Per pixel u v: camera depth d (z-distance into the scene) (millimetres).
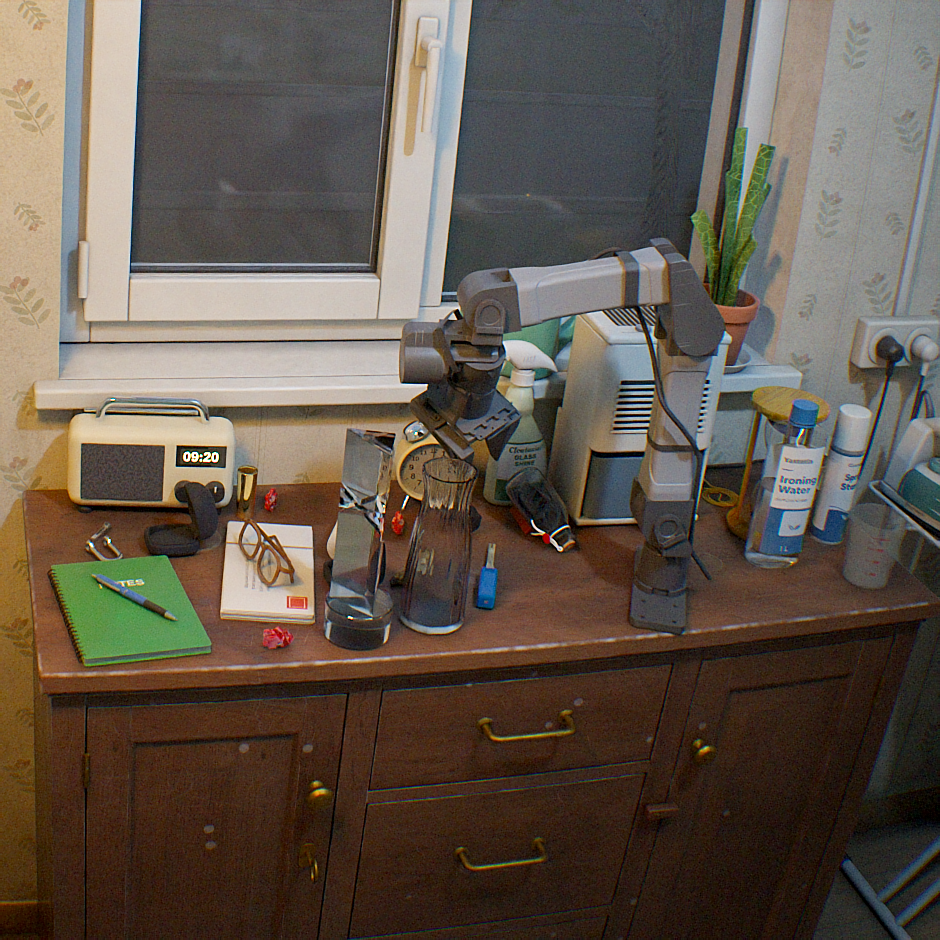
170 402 1872
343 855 1718
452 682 1656
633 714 1731
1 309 1871
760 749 1803
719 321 1606
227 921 1725
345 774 1673
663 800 1795
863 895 2334
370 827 1711
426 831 1732
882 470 2246
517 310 1613
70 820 1623
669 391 1656
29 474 1956
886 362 2130
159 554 1787
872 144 2038
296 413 2001
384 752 1674
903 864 2430
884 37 1984
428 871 1757
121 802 1628
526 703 1690
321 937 1762
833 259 2090
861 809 2509
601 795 1770
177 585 1710
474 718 1682
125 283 1997
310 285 2049
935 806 2556
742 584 1795
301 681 1595
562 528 1857
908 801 2532
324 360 2043
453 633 1662
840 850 1913
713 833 1842
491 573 1762
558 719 1707
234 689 1600
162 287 2009
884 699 1820
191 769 1631
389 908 1768
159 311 2020
